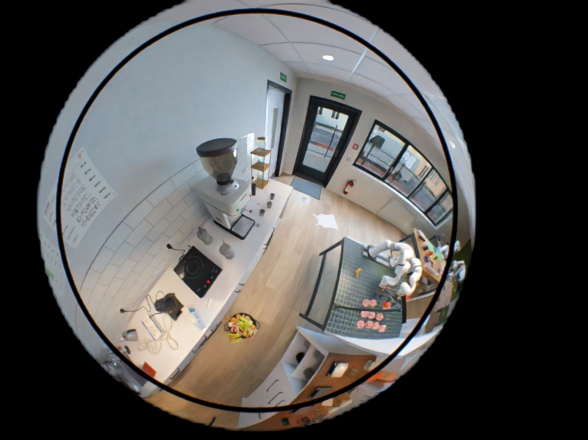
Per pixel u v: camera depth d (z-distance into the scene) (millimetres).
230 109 711
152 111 299
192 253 823
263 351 842
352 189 2368
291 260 1689
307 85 1328
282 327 1064
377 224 2075
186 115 469
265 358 768
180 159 594
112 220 315
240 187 684
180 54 174
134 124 260
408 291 297
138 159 362
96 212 220
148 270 602
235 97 671
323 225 2096
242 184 703
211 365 631
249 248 938
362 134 1429
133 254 469
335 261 1628
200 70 331
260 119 1124
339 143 2021
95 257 212
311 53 396
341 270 915
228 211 654
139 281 524
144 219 508
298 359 659
